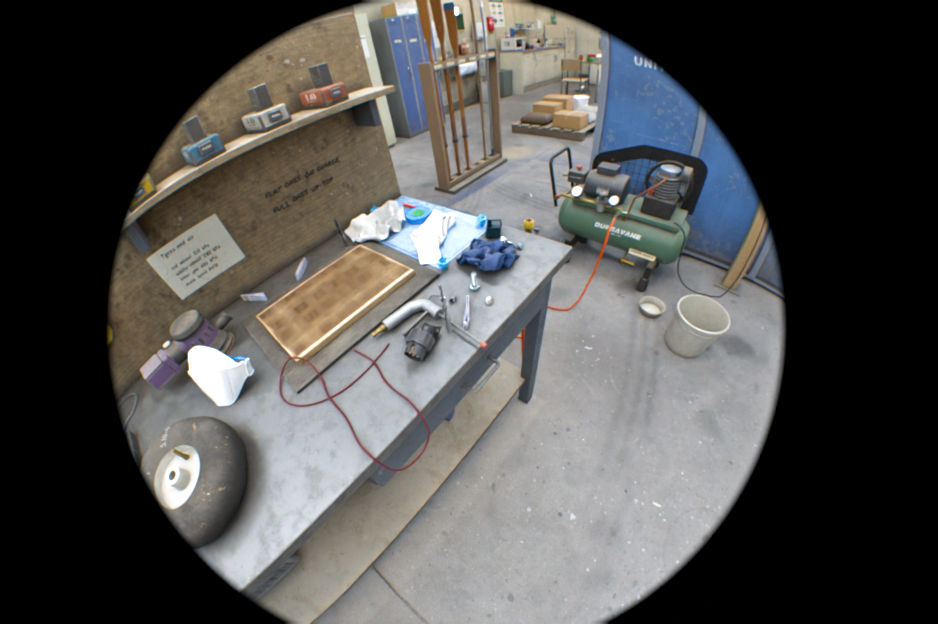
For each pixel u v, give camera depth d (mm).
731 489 1005
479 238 860
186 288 720
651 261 1700
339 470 479
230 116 615
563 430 1329
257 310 797
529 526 1098
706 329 1443
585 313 1755
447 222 890
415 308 677
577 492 1150
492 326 635
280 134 617
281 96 679
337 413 551
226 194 699
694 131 1407
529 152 3551
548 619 872
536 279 711
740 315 1559
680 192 1534
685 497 1047
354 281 763
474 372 700
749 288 1677
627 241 1682
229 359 566
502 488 1209
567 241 1949
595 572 950
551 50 5918
